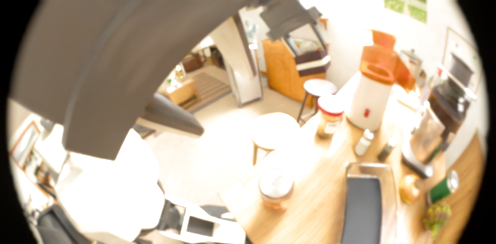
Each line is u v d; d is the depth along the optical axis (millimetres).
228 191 343
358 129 395
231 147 1671
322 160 354
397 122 357
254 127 907
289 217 265
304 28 1595
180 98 2390
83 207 83
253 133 869
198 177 1427
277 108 2053
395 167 252
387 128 357
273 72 2125
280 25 209
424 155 167
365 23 887
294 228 243
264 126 899
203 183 1363
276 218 270
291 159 380
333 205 256
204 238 415
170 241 887
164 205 375
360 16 882
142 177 235
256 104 2223
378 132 360
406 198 164
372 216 192
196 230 453
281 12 190
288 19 194
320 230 222
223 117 2134
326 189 291
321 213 251
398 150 283
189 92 2446
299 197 296
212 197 1232
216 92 2788
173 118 65
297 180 330
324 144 390
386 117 393
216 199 1211
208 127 2026
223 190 347
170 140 1972
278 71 2018
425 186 149
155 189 293
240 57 75
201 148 1743
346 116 451
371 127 356
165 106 67
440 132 108
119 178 168
